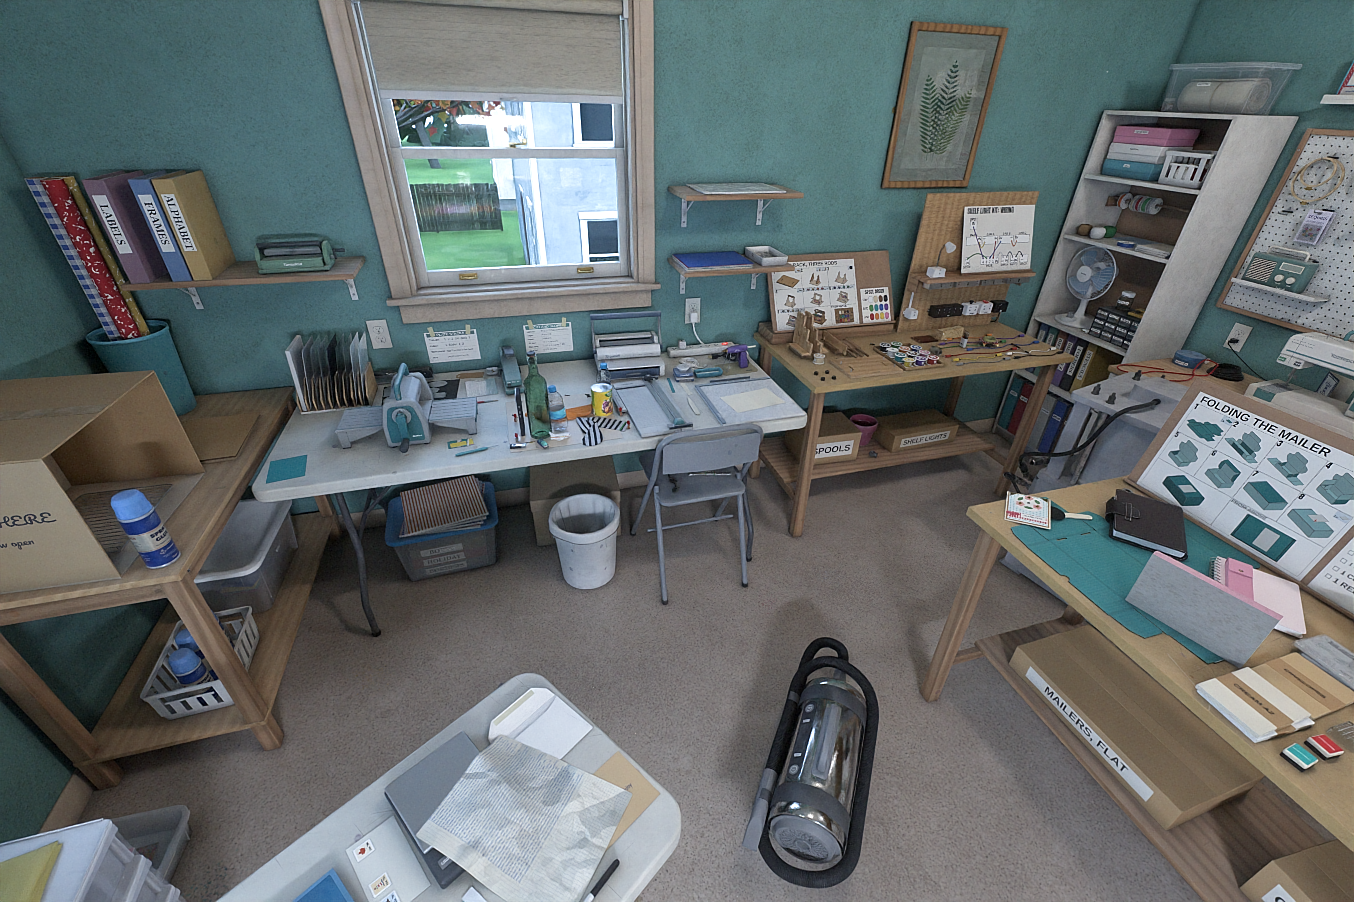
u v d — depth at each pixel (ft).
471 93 6.497
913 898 4.897
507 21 6.298
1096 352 9.692
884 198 8.584
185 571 4.659
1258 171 7.844
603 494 8.311
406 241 7.137
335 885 2.841
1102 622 4.138
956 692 6.613
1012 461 9.523
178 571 4.593
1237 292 8.508
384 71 6.197
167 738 5.450
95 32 5.381
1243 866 4.526
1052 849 5.245
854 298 8.781
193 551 4.804
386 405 5.956
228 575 6.287
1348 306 7.347
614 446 6.432
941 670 6.197
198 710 5.639
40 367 5.601
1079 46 8.274
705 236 8.077
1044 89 8.451
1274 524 4.637
